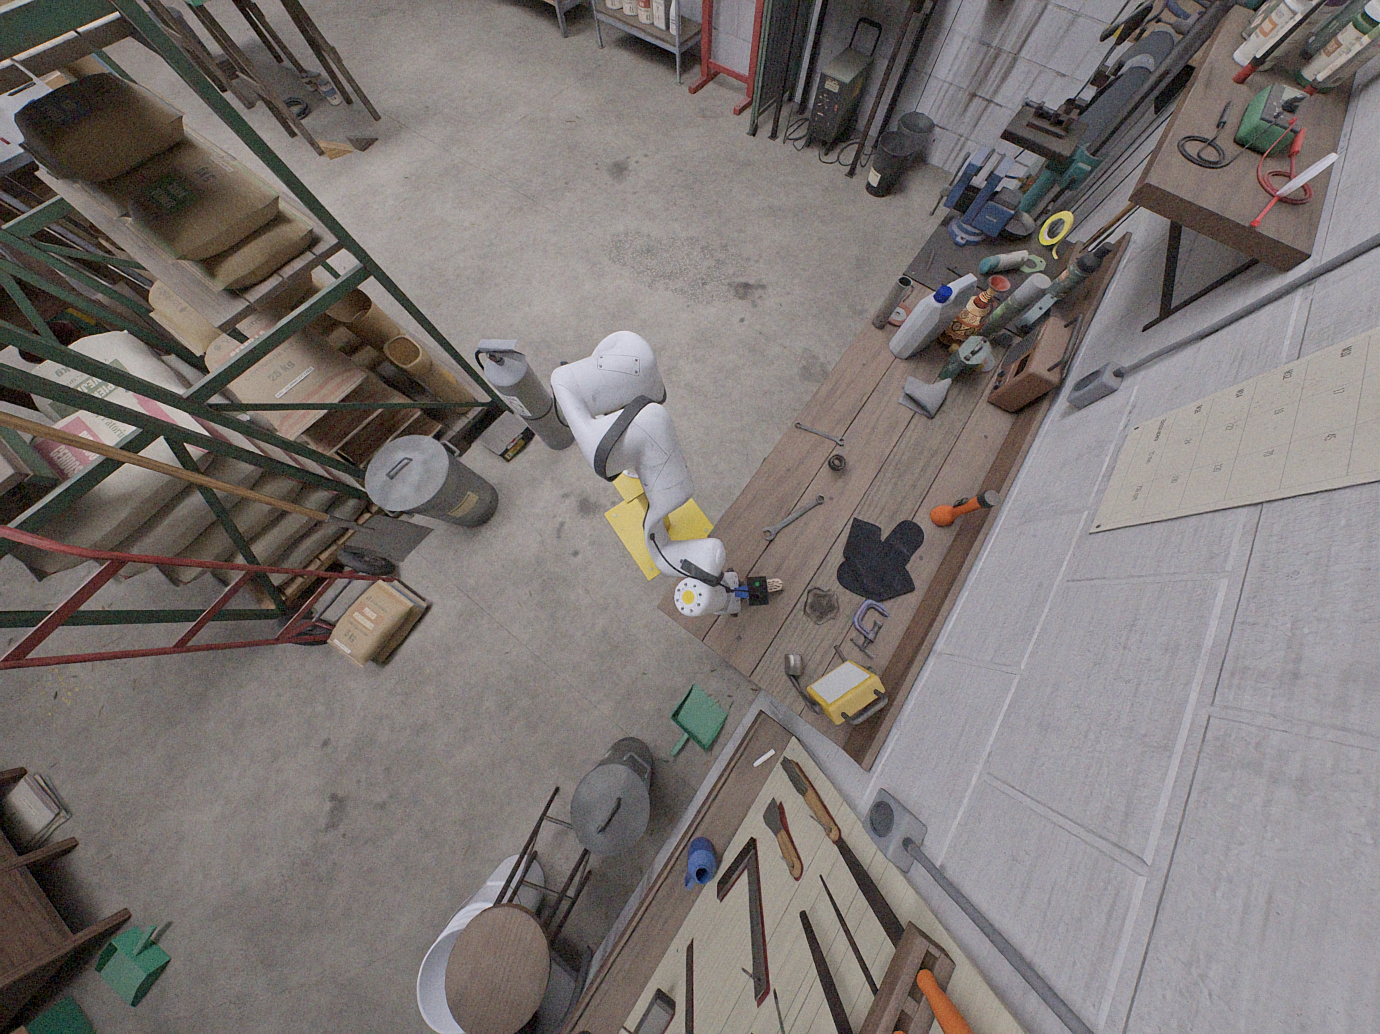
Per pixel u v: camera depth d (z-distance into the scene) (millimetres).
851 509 935
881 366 1068
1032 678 527
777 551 899
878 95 2224
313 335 1328
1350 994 214
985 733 538
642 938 872
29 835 1372
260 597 1554
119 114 814
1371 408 372
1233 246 582
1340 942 226
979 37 2135
